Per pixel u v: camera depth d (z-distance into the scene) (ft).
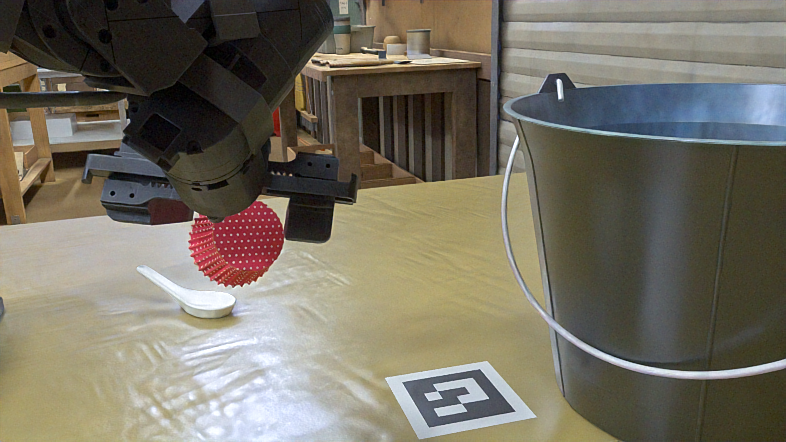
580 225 1.563
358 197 4.048
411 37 9.796
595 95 2.175
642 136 1.328
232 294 2.682
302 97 20.065
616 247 1.500
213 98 1.096
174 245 3.287
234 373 2.085
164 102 1.112
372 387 1.983
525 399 1.898
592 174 1.476
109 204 1.450
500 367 2.072
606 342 1.621
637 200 1.421
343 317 2.447
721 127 2.154
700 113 2.176
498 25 7.826
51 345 2.306
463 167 9.132
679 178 1.344
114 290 2.760
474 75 8.844
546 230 1.712
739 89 2.138
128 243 3.338
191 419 1.853
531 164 1.693
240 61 1.127
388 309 2.502
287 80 1.177
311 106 20.076
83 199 14.204
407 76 8.590
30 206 13.781
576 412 1.831
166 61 1.007
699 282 1.418
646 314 1.512
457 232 3.350
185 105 1.113
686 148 1.303
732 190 1.312
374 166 11.200
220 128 1.106
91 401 1.957
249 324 2.415
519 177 4.410
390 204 3.878
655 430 1.619
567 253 1.639
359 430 1.780
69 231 3.560
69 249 3.277
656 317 1.500
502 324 2.355
